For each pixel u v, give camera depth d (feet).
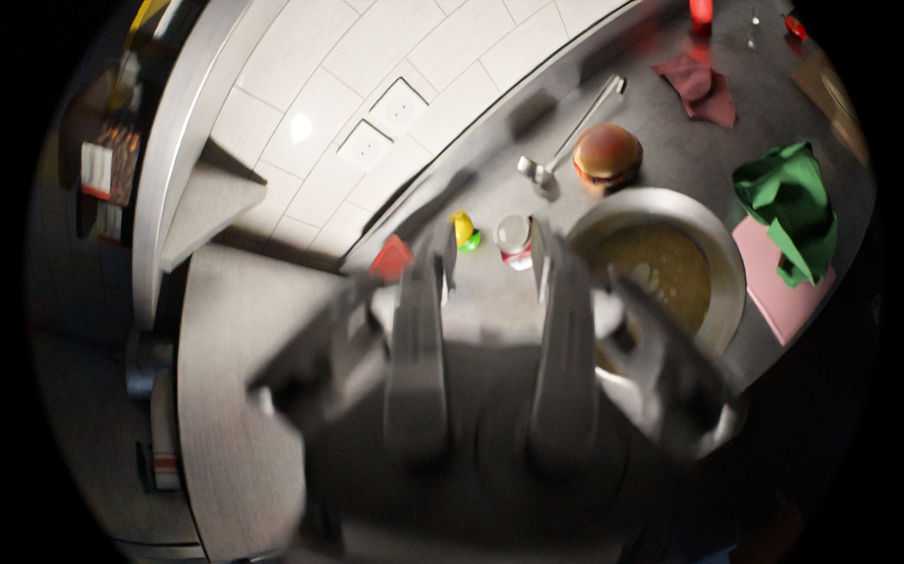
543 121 1.731
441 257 0.322
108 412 1.062
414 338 0.202
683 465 2.525
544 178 1.490
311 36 0.897
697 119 1.093
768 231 0.736
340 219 1.917
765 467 1.685
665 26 1.223
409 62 1.213
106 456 0.790
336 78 1.127
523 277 1.595
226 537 0.573
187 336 0.988
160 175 0.436
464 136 1.692
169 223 0.711
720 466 2.177
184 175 0.701
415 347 0.199
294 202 1.615
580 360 0.172
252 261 1.599
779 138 0.756
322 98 1.180
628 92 1.382
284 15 0.754
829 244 0.459
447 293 0.360
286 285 1.739
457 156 1.784
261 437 1.024
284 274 1.779
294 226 1.766
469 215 1.937
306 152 1.386
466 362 0.203
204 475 0.691
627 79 1.394
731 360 0.857
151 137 0.356
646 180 1.261
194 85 0.346
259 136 1.167
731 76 0.934
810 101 0.523
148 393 1.199
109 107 0.353
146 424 1.396
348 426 0.166
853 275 1.169
